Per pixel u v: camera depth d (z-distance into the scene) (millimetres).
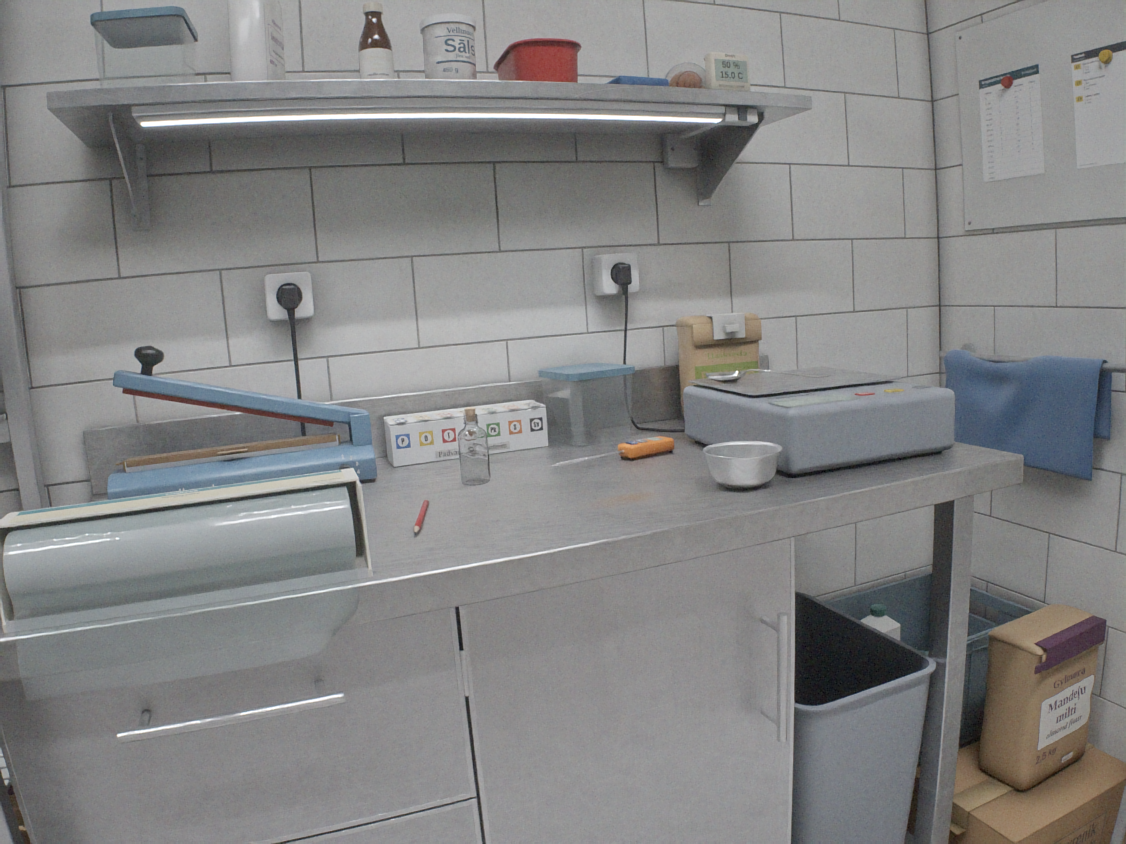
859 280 1589
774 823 944
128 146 1017
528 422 1252
